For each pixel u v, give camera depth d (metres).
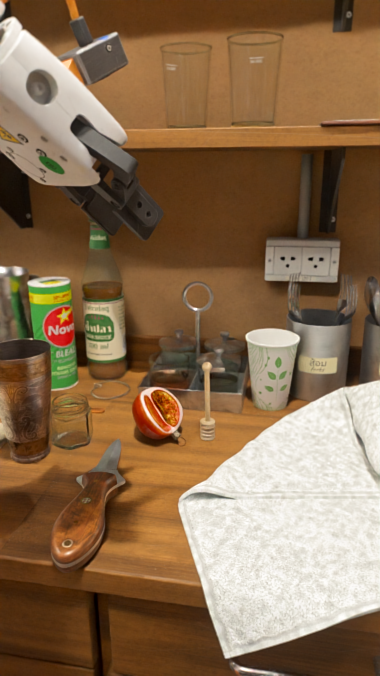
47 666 0.552
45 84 0.340
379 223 0.854
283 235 0.888
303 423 0.708
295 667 0.489
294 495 0.566
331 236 0.874
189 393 0.776
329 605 0.435
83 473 0.626
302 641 0.478
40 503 0.571
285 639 0.430
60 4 0.838
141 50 0.838
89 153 0.364
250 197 0.879
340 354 0.785
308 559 0.481
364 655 0.470
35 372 0.604
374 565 0.474
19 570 0.495
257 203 0.880
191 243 0.922
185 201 0.901
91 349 0.877
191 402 0.780
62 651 0.540
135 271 0.958
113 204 0.408
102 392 0.846
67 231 0.957
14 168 0.912
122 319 0.878
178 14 0.811
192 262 0.932
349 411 0.697
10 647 0.553
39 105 0.330
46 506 0.566
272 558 0.483
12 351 0.657
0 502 0.574
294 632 0.430
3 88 0.319
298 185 0.858
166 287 0.956
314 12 0.777
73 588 0.489
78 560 0.469
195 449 0.676
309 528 0.522
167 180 0.895
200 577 0.462
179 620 0.497
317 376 0.789
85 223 0.946
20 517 0.549
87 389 0.857
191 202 0.899
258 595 0.446
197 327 0.822
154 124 0.870
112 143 0.358
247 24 0.798
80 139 0.353
